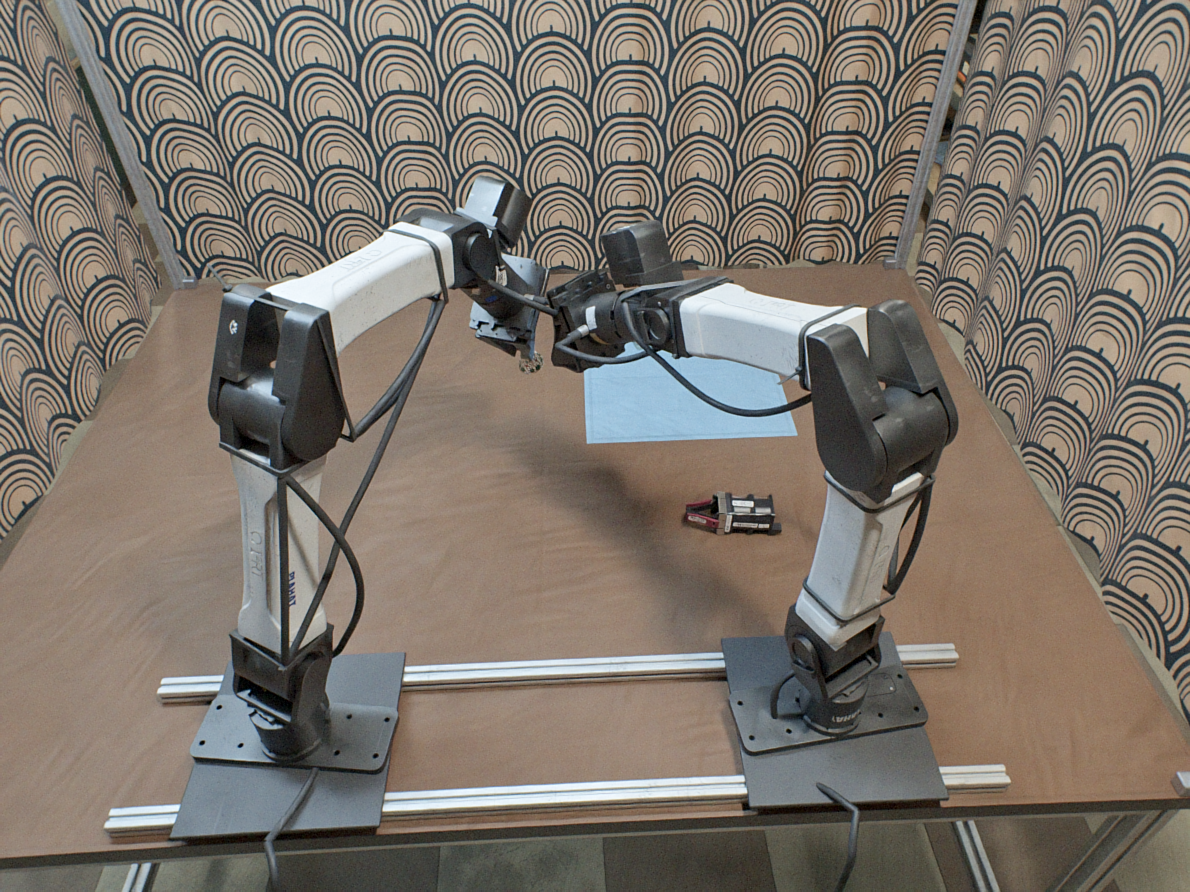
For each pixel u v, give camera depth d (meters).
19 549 1.120
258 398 0.686
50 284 1.245
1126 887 1.533
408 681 0.948
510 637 1.013
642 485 1.200
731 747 0.909
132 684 0.970
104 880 1.549
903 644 1.004
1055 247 1.149
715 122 1.455
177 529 1.144
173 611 1.045
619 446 1.261
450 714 0.939
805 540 1.124
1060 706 0.945
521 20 1.332
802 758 0.872
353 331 0.734
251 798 0.845
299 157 1.461
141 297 1.480
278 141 1.433
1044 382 1.186
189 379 1.384
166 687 0.948
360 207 1.529
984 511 1.161
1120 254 1.004
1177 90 0.913
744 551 1.110
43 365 1.226
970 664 0.984
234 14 1.304
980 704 0.946
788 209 1.563
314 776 0.853
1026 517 1.153
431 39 1.346
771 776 0.858
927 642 1.006
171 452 1.256
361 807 0.837
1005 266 1.257
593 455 1.247
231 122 1.412
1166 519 0.935
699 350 0.793
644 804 0.857
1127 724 0.929
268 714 0.832
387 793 0.853
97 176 1.375
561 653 0.996
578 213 1.552
